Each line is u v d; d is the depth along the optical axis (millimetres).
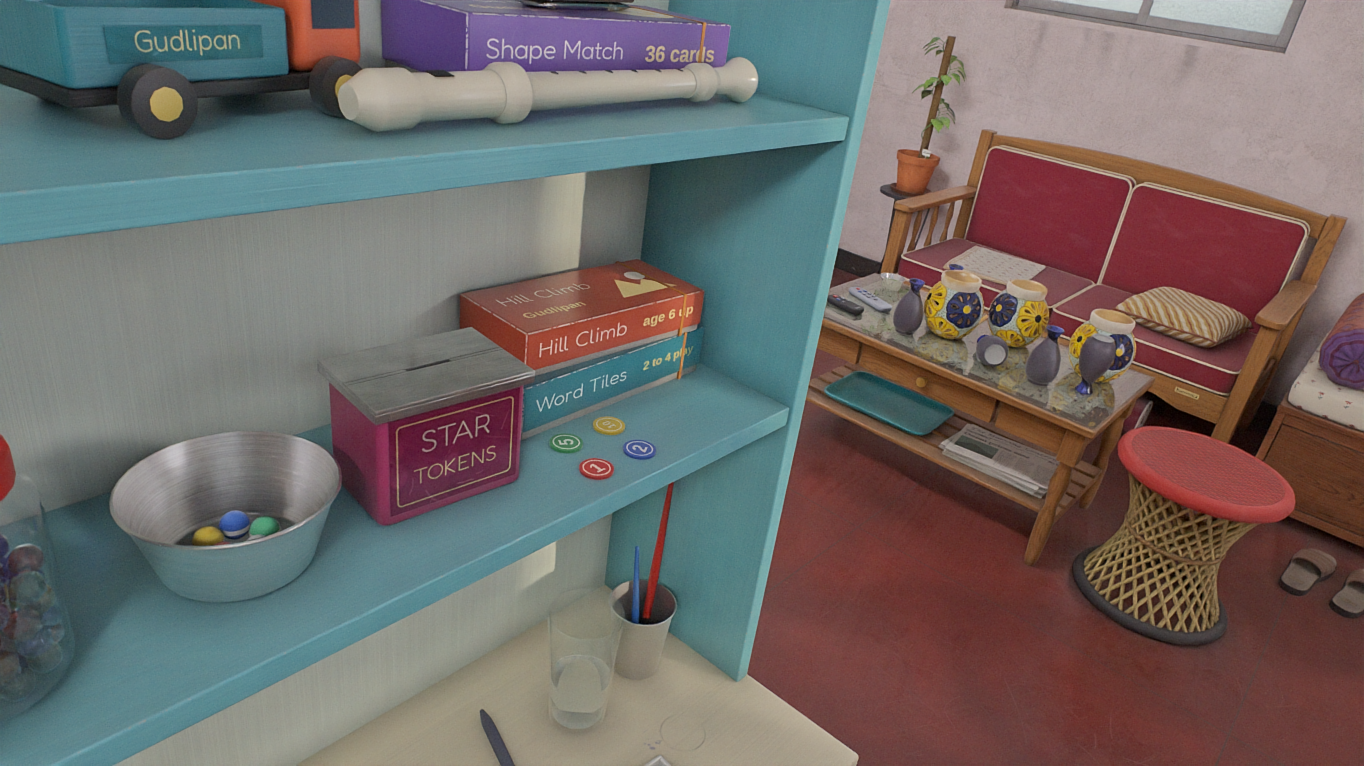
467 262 696
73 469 533
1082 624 2126
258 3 419
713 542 887
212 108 431
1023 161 3455
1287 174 3041
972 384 2250
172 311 541
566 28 553
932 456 2463
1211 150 3170
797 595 2084
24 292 478
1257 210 3038
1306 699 1993
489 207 691
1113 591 2261
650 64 616
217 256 548
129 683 428
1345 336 2474
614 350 722
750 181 742
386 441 530
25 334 486
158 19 365
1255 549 2529
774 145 608
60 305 494
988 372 2309
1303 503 2588
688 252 808
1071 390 2275
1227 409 2738
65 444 524
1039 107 3517
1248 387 2684
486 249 705
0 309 473
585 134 489
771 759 838
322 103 435
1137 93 3277
